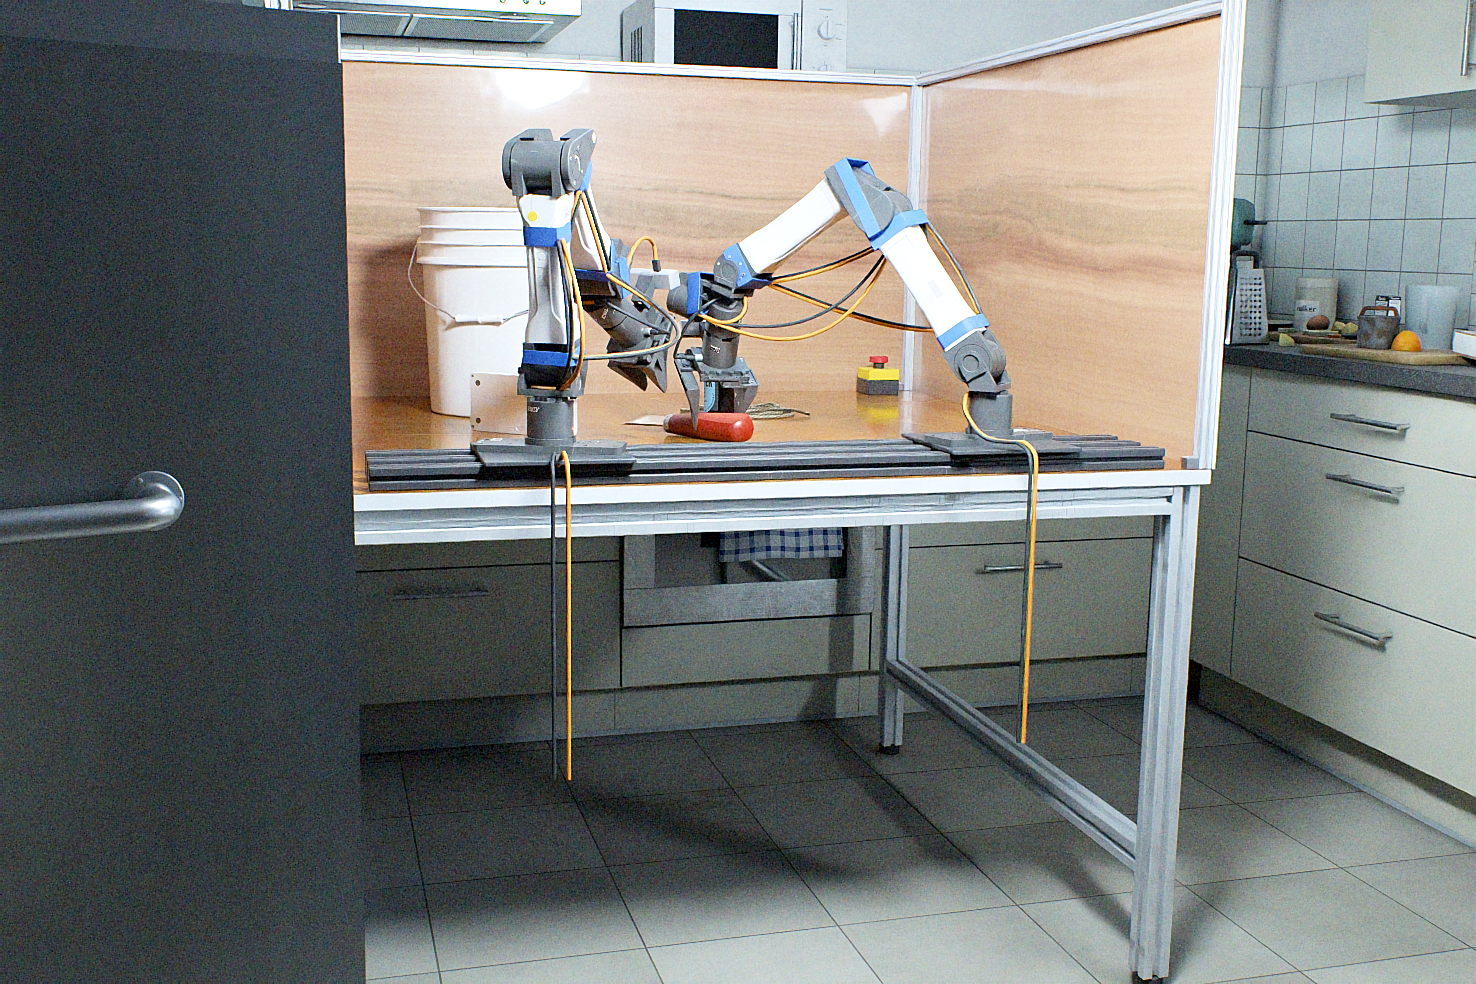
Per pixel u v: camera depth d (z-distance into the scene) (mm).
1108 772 3283
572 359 1978
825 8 3472
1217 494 3574
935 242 3145
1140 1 4121
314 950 1190
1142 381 2370
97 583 1056
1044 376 2689
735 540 3324
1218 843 2902
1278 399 3336
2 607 1023
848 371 3263
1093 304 2513
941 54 3990
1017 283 2783
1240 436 3479
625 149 3060
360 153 2925
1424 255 3704
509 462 1914
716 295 2349
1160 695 2243
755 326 2327
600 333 3106
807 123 3153
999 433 2160
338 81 1106
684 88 3073
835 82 3150
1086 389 2544
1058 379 2639
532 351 1991
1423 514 2911
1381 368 2969
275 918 1168
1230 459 3520
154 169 1040
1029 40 4051
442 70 2942
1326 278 3923
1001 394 2163
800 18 3460
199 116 1053
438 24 3360
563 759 3312
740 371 2386
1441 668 2876
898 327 2409
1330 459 3171
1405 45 3260
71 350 1025
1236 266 3792
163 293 1055
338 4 3132
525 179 1926
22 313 1005
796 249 2288
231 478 1101
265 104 1078
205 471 1089
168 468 1074
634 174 3073
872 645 3555
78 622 1053
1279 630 3356
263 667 1134
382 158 2938
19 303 1003
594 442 2032
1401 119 3767
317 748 1168
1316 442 3214
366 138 2924
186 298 1065
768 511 2043
